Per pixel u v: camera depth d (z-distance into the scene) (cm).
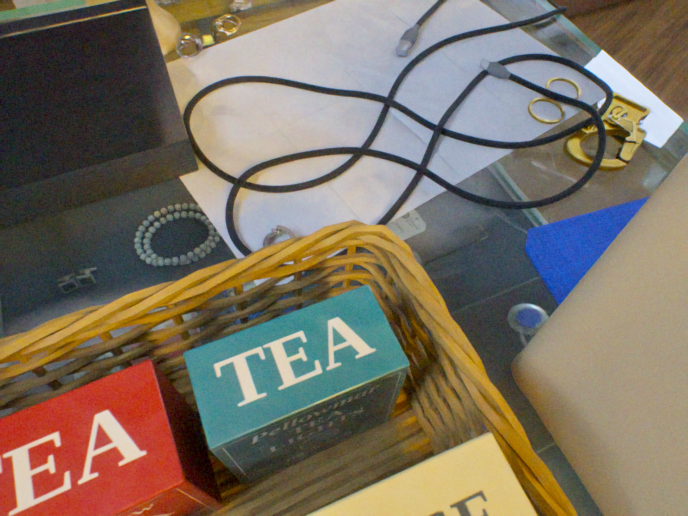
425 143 38.0
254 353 19.5
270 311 26.6
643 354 18.4
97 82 23.9
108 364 23.6
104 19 20.5
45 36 20.2
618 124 38.0
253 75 41.6
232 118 38.8
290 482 24.5
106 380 19.2
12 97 22.7
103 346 22.7
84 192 32.8
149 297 22.2
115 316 22.0
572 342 21.9
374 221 33.9
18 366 21.5
